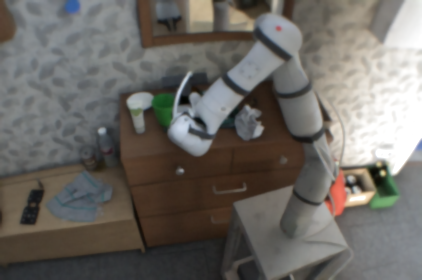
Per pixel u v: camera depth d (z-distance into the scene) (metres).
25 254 1.737
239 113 1.225
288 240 1.118
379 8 1.003
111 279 1.844
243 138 1.192
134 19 1.023
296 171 1.396
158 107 1.198
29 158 1.571
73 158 1.639
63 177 1.624
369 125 1.682
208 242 1.943
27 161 1.587
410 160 2.240
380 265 1.844
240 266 1.605
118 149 1.640
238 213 1.170
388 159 2.008
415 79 1.359
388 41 1.026
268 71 0.632
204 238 1.849
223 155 1.244
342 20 1.072
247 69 0.630
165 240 1.804
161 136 1.207
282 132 1.213
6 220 1.513
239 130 1.198
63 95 1.276
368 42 1.167
